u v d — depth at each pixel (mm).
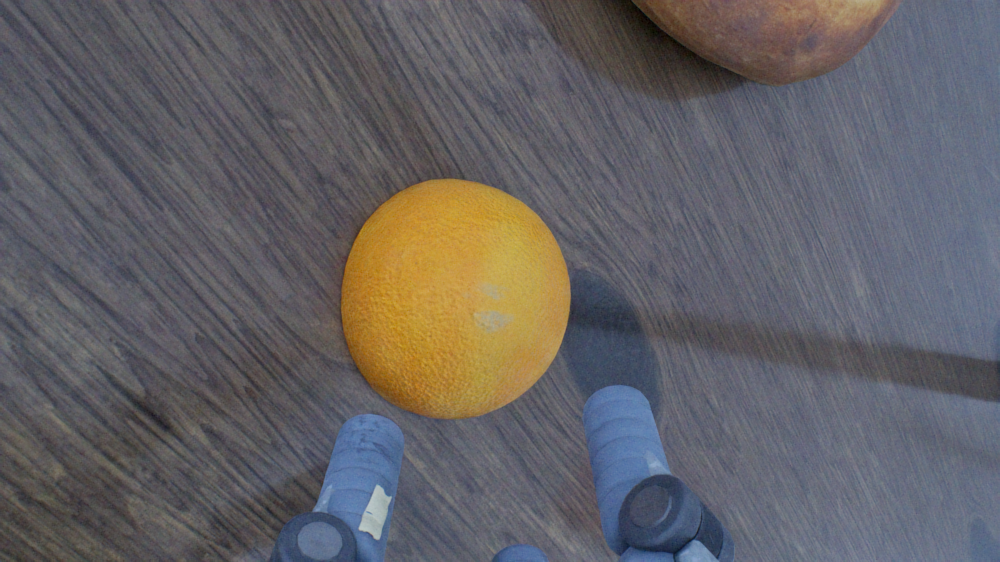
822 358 376
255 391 199
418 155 225
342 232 211
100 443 177
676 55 293
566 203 263
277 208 199
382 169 218
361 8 210
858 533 412
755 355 340
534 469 262
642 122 283
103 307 175
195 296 188
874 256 401
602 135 271
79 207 171
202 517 193
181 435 188
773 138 337
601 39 267
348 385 216
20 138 163
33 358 168
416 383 206
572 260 266
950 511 487
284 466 206
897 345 425
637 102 281
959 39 447
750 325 336
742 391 335
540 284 209
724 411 328
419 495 233
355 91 211
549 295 212
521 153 249
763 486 351
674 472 310
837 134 370
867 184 391
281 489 205
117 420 179
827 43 281
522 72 247
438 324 198
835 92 366
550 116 255
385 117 217
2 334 164
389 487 157
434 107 227
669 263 299
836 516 396
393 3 216
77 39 168
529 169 251
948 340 467
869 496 417
